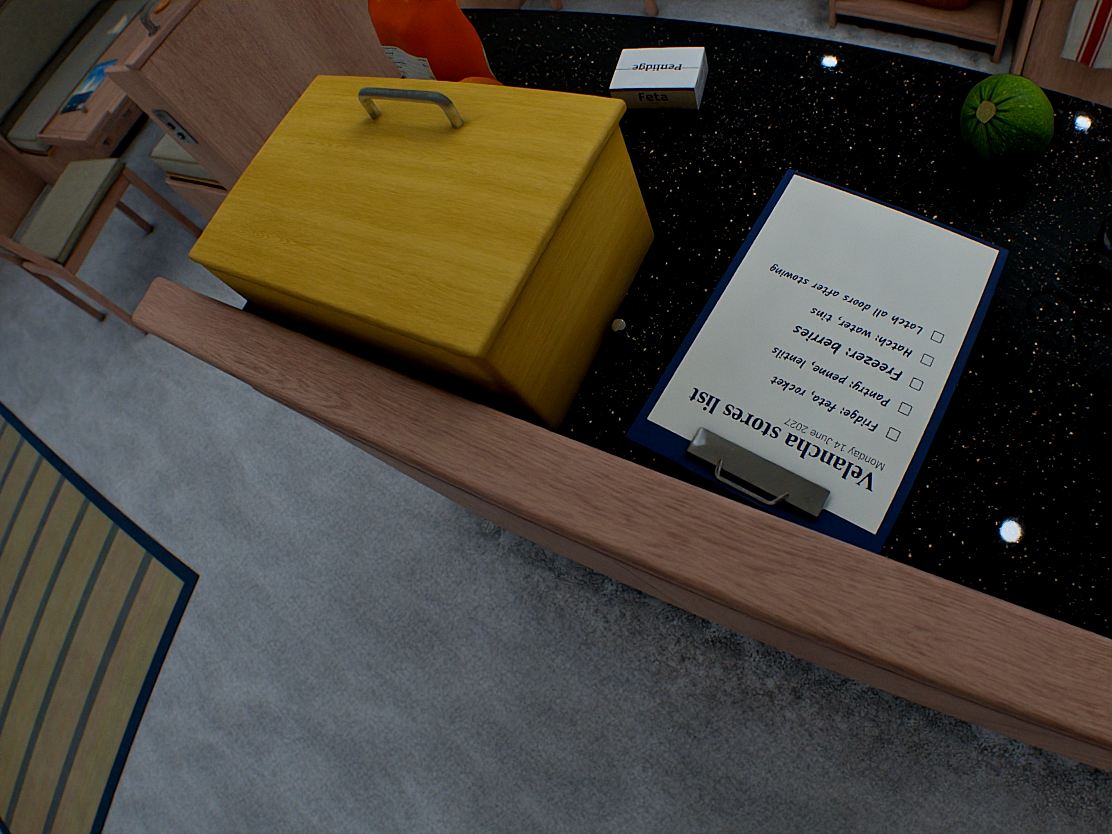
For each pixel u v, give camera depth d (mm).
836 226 588
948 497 485
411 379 483
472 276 445
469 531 1554
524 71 776
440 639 1473
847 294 561
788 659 1287
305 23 1531
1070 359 498
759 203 621
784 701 1264
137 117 2713
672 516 400
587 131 472
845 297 560
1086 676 310
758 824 1185
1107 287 510
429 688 1436
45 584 1847
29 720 1668
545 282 475
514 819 1289
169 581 1712
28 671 1738
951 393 509
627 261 589
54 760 1591
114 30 2467
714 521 393
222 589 1662
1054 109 587
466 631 1467
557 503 420
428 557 1554
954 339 524
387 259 472
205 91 1359
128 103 1942
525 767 1326
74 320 2332
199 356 557
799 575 370
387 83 560
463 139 502
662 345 589
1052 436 480
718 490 531
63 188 1895
